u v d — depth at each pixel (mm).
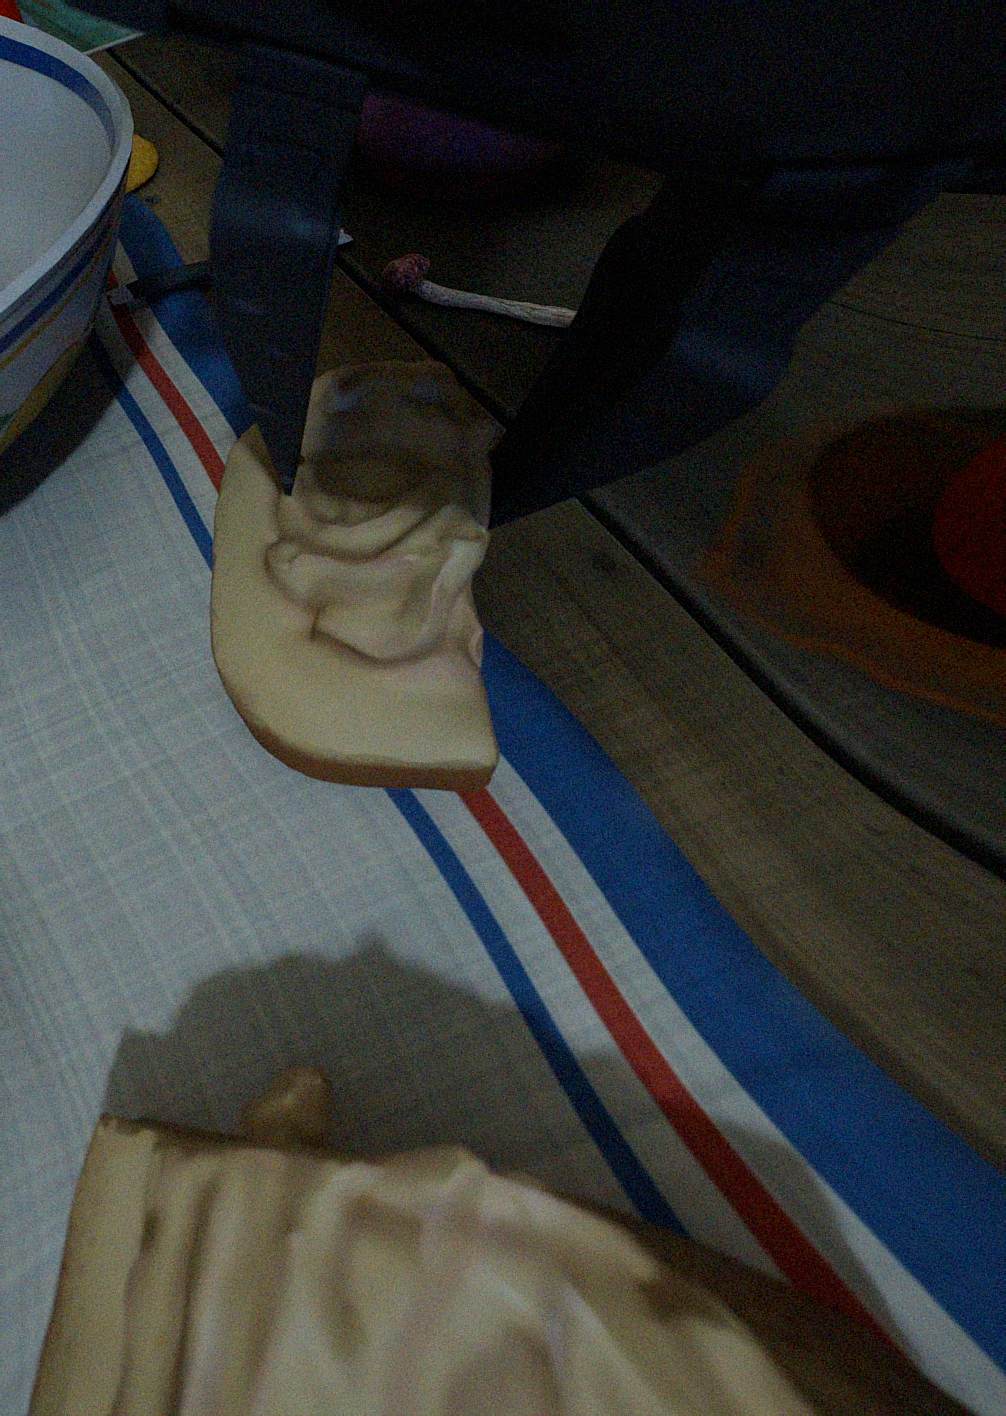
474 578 213
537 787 175
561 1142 135
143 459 252
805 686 184
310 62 102
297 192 113
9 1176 139
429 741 151
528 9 113
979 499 172
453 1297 87
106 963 161
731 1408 85
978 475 174
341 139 107
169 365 279
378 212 335
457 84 101
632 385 122
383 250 315
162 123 414
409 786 169
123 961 161
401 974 155
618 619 201
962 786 169
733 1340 87
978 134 101
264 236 114
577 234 313
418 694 155
